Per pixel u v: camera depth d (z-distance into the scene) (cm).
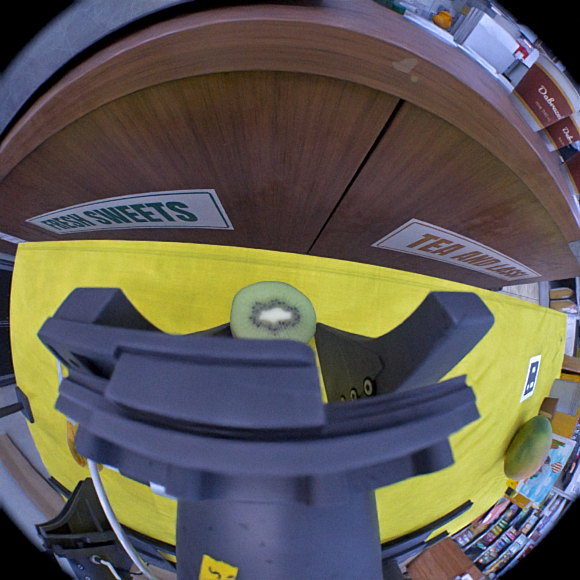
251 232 39.6
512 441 16.0
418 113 8.7
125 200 24.1
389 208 23.7
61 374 13.8
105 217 29.5
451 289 17.7
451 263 40.6
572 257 11.8
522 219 13.9
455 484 15.6
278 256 16.9
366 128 11.8
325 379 11.7
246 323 12.2
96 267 15.8
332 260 17.1
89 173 15.2
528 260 23.6
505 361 17.7
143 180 19.7
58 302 15.0
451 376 17.0
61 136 7.4
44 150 7.5
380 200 22.3
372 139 12.8
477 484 15.7
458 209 18.9
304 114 11.5
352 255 48.7
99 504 7.0
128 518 12.0
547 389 18.6
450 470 15.9
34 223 23.9
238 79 8.2
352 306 16.9
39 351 13.9
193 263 16.4
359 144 13.8
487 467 16.1
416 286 17.4
